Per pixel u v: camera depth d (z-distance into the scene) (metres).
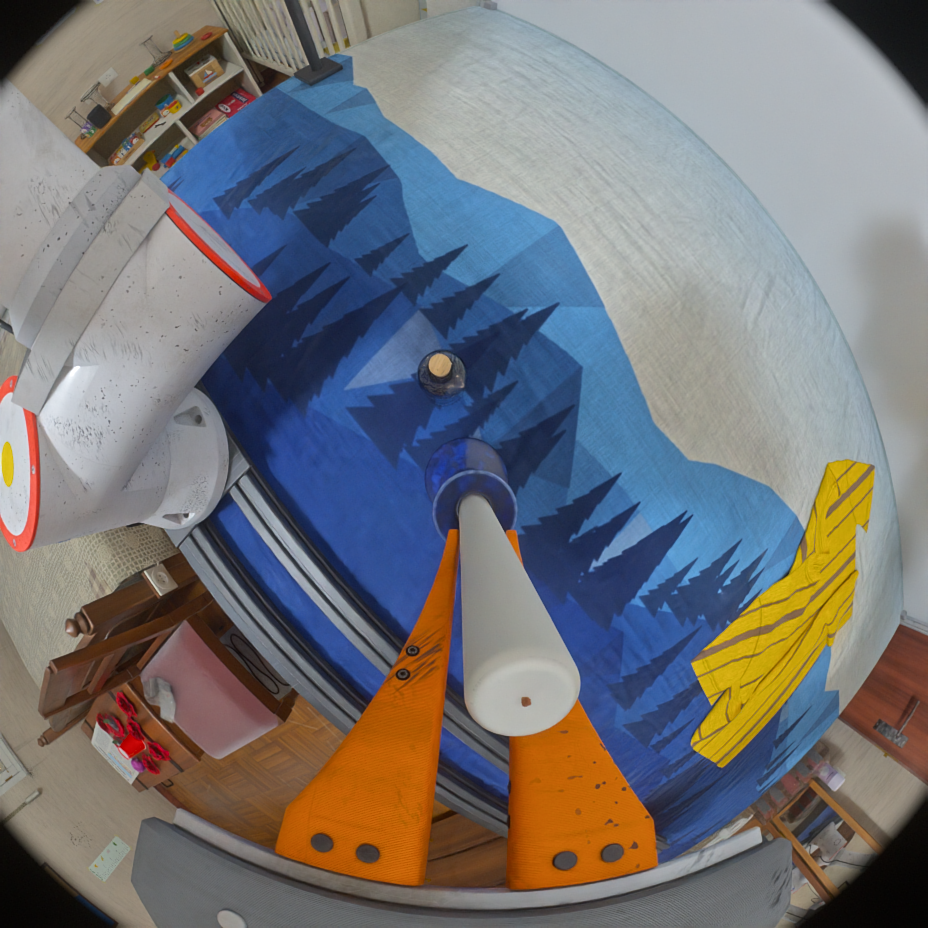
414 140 0.359
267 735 1.260
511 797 0.056
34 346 0.095
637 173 0.358
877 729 0.324
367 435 0.366
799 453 0.363
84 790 0.697
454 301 0.363
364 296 0.363
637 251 0.360
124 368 0.143
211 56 0.738
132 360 0.144
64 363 0.120
